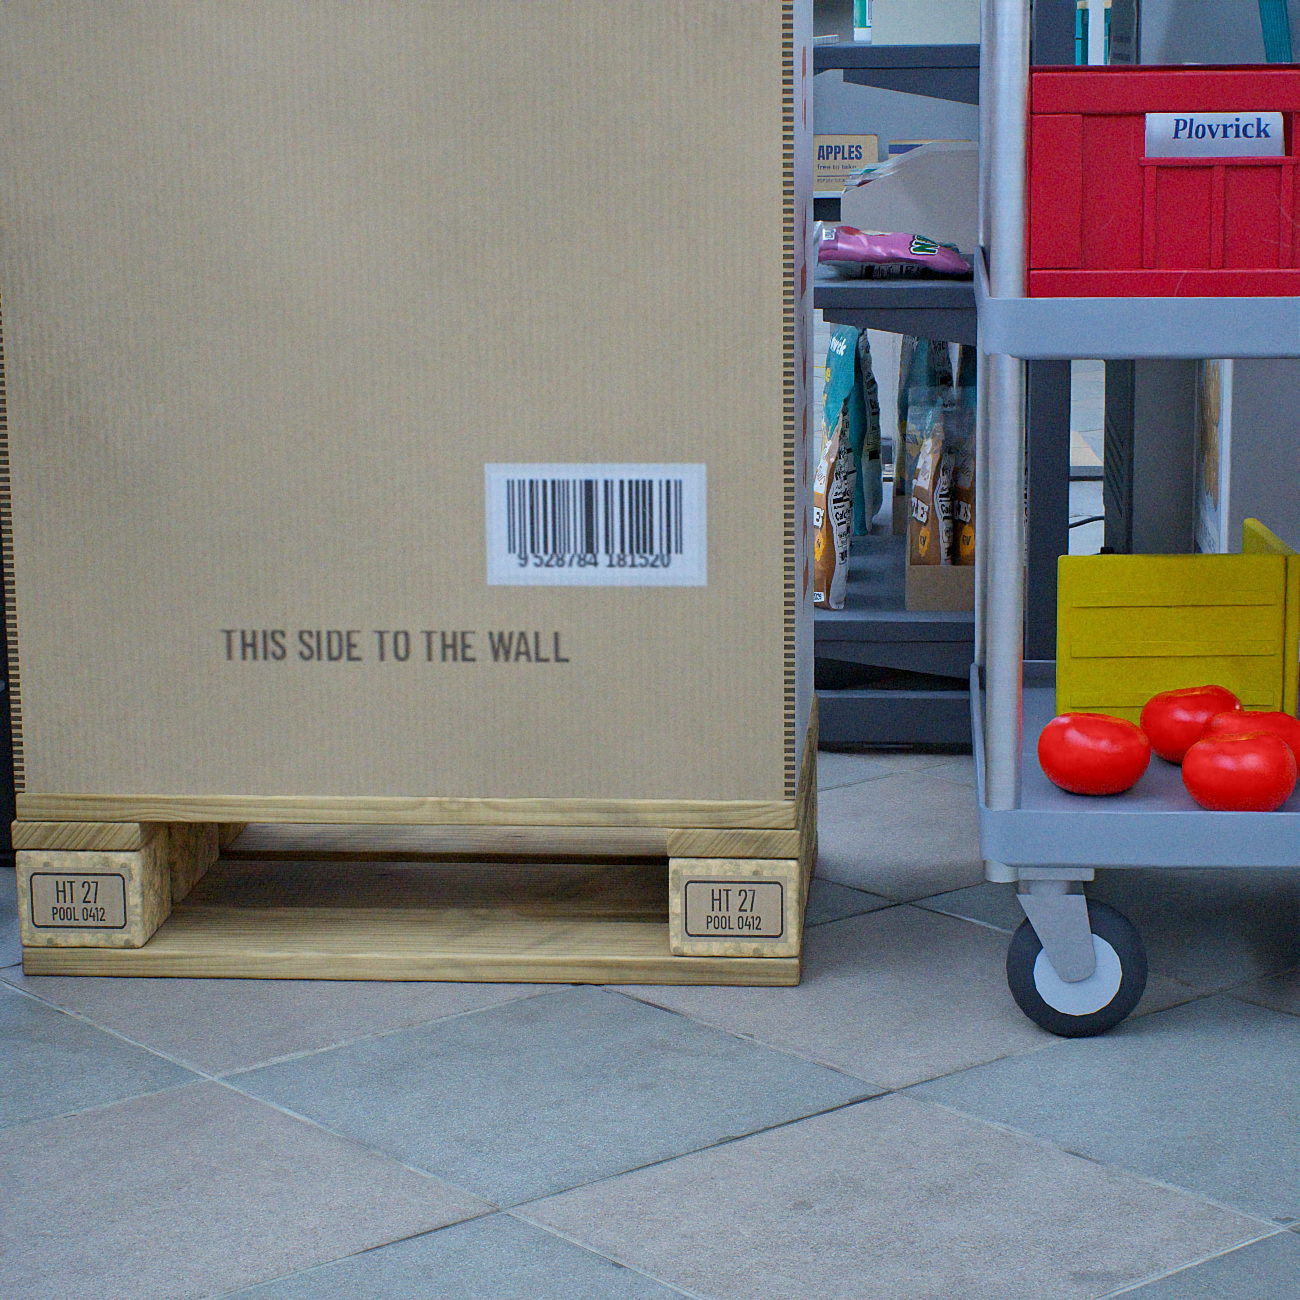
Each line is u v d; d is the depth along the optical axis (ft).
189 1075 7.206
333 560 7.715
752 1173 6.548
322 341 7.615
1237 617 8.131
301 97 7.509
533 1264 6.079
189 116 7.541
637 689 7.711
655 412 7.578
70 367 7.681
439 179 7.518
